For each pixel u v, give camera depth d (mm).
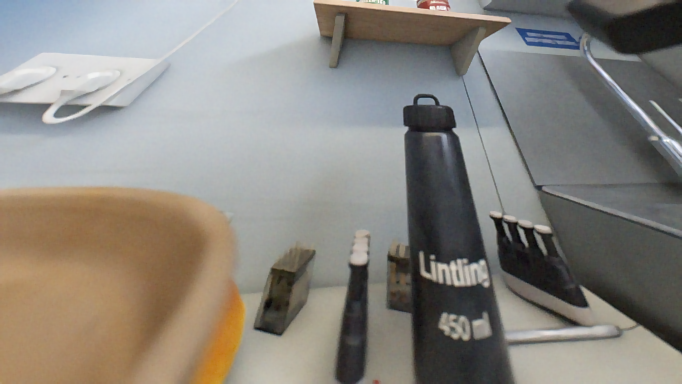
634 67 524
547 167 308
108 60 305
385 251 222
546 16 665
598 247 212
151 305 69
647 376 130
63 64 291
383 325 159
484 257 147
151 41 371
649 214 202
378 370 130
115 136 260
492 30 395
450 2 637
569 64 494
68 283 85
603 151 340
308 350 140
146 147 257
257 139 282
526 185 291
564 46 553
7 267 90
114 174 234
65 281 86
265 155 270
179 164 250
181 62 350
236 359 134
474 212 166
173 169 245
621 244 196
